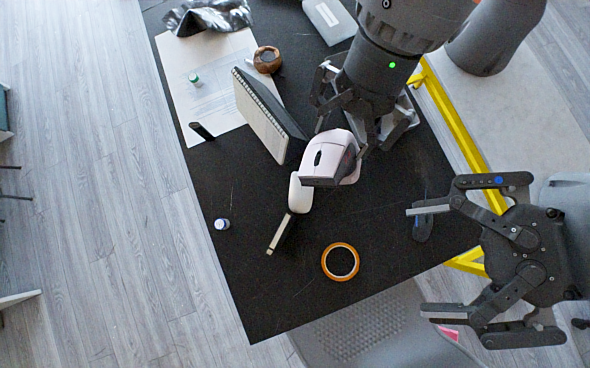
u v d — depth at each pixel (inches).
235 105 26.55
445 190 23.97
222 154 25.72
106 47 63.50
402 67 8.96
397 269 22.97
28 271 54.00
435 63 29.88
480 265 38.21
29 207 56.76
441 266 49.95
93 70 62.44
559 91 55.09
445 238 23.20
